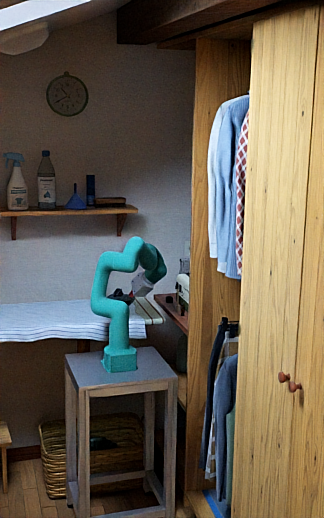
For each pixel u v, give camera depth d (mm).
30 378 3339
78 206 3077
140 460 3150
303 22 1717
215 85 2642
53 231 3203
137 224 3310
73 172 3165
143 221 3315
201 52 2597
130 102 3164
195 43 2601
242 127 2302
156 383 2653
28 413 3378
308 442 1799
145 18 2564
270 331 2000
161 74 3174
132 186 3259
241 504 2299
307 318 1770
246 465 2238
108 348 2753
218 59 2622
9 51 2277
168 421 2706
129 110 3171
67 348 3357
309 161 1725
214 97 2652
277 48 1868
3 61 2971
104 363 2754
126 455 3115
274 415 2000
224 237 2578
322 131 1650
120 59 3107
